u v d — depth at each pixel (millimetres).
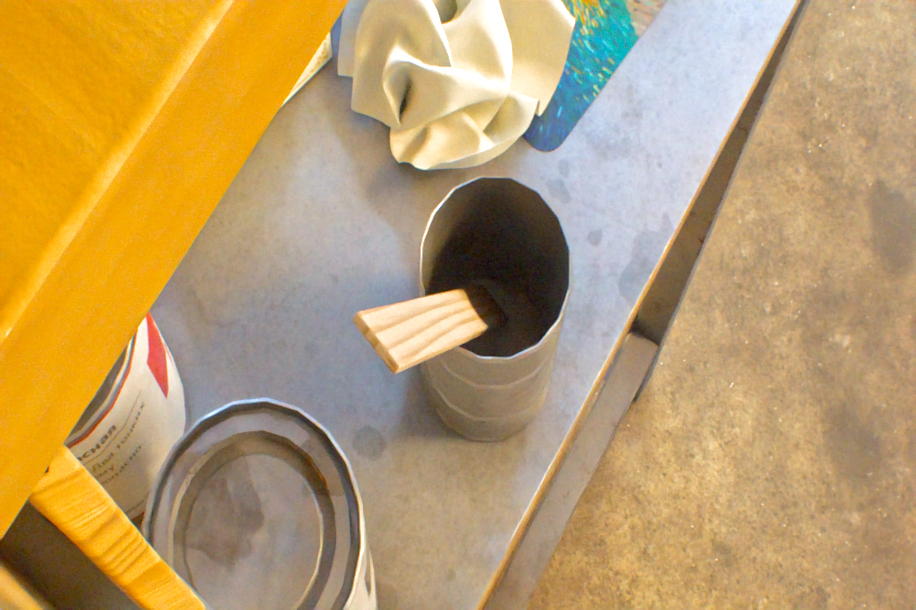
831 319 1626
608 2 750
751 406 1592
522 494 667
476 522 662
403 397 680
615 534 1542
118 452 581
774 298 1633
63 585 649
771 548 1542
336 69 735
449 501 665
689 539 1543
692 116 731
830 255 1651
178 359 684
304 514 532
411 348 465
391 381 683
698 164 723
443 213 601
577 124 728
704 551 1539
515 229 637
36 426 103
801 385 1601
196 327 689
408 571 655
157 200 104
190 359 684
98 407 544
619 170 721
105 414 546
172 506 528
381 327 449
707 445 1576
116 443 573
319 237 705
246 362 684
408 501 665
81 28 100
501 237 650
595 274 703
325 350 687
